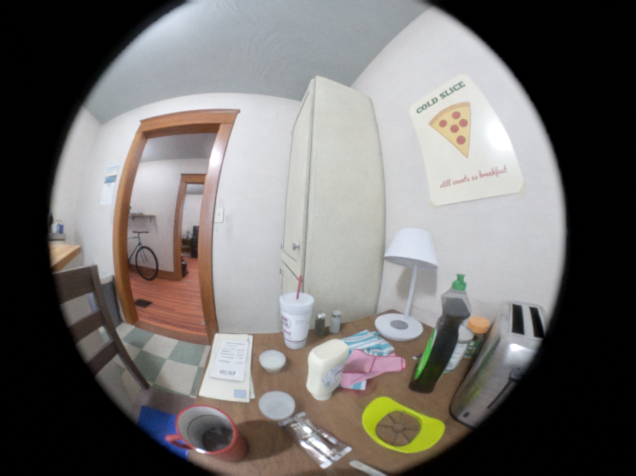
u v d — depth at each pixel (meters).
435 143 0.411
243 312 1.077
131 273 1.683
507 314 0.077
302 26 0.373
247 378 0.209
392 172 0.677
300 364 0.285
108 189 0.574
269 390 0.191
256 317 1.109
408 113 0.508
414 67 0.349
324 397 0.173
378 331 0.414
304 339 0.357
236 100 1.045
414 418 0.072
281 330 1.053
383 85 0.615
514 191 0.135
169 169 2.136
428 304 0.434
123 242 0.733
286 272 0.886
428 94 0.357
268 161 1.162
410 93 0.453
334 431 0.094
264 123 1.145
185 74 0.569
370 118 0.729
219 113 0.984
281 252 1.121
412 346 0.303
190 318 1.250
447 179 0.389
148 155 1.695
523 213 0.111
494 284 0.197
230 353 0.274
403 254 0.373
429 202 0.478
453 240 0.375
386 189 0.725
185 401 0.169
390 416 0.099
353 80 0.897
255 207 1.131
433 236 0.461
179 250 2.284
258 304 1.120
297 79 0.946
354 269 0.657
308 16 0.276
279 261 1.185
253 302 1.108
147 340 0.602
